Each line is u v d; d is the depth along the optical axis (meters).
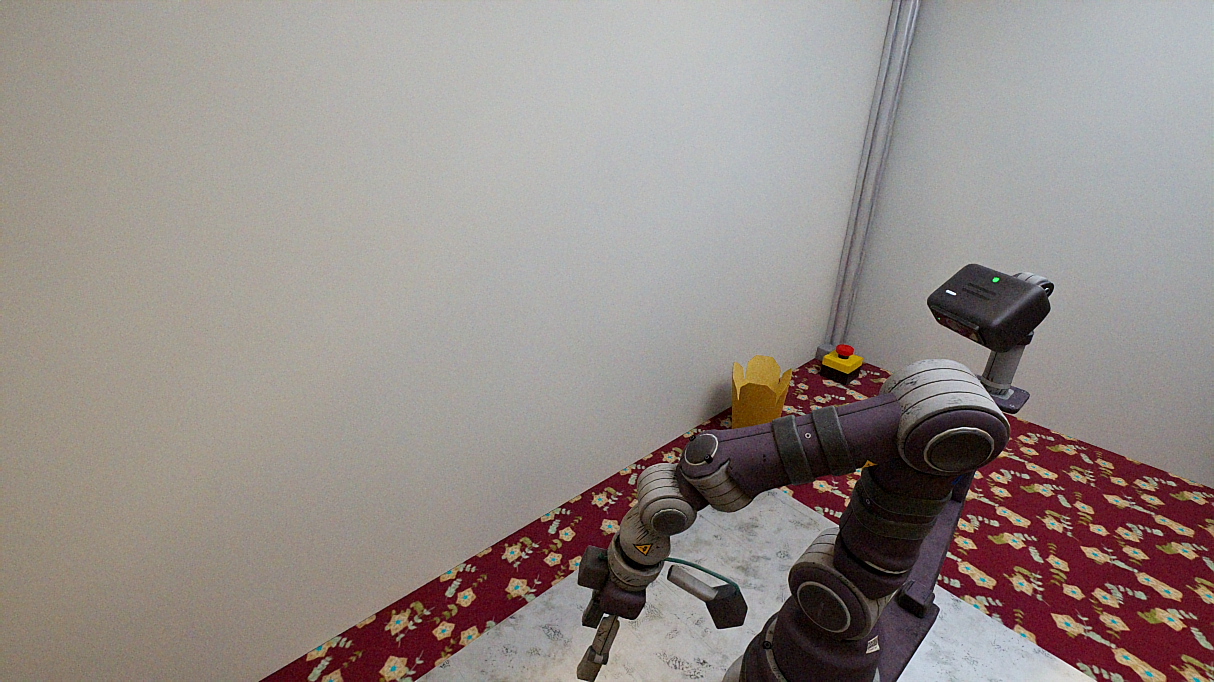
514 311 0.692
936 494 0.337
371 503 0.646
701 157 0.833
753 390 0.960
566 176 0.676
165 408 0.475
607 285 0.789
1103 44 0.875
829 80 0.997
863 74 1.070
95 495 0.462
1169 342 0.916
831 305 1.336
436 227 0.585
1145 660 0.650
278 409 0.538
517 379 0.734
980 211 1.071
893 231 1.210
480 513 0.772
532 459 0.807
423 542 0.720
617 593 0.409
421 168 0.553
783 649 0.459
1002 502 0.896
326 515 0.612
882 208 1.214
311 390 0.554
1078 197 0.952
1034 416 1.101
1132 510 0.879
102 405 0.445
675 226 0.846
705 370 1.047
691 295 0.935
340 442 0.594
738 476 0.348
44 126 0.373
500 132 0.597
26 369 0.408
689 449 0.370
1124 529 0.842
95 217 0.405
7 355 0.398
